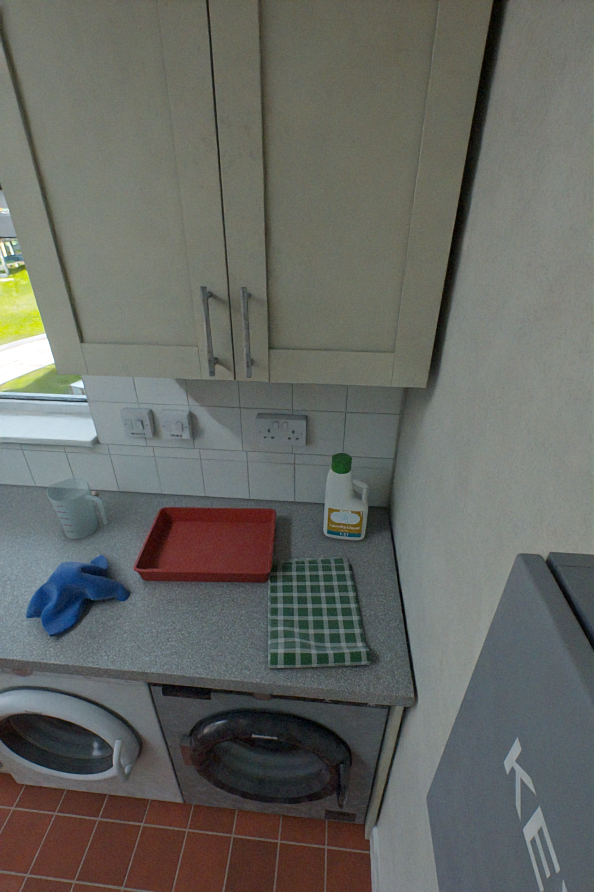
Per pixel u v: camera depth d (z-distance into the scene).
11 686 1.153
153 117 0.679
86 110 0.683
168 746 1.247
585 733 0.193
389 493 1.384
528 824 0.238
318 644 0.973
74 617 1.022
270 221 0.740
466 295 0.697
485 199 0.629
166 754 1.274
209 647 0.976
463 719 0.351
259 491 1.418
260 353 0.856
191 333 0.856
